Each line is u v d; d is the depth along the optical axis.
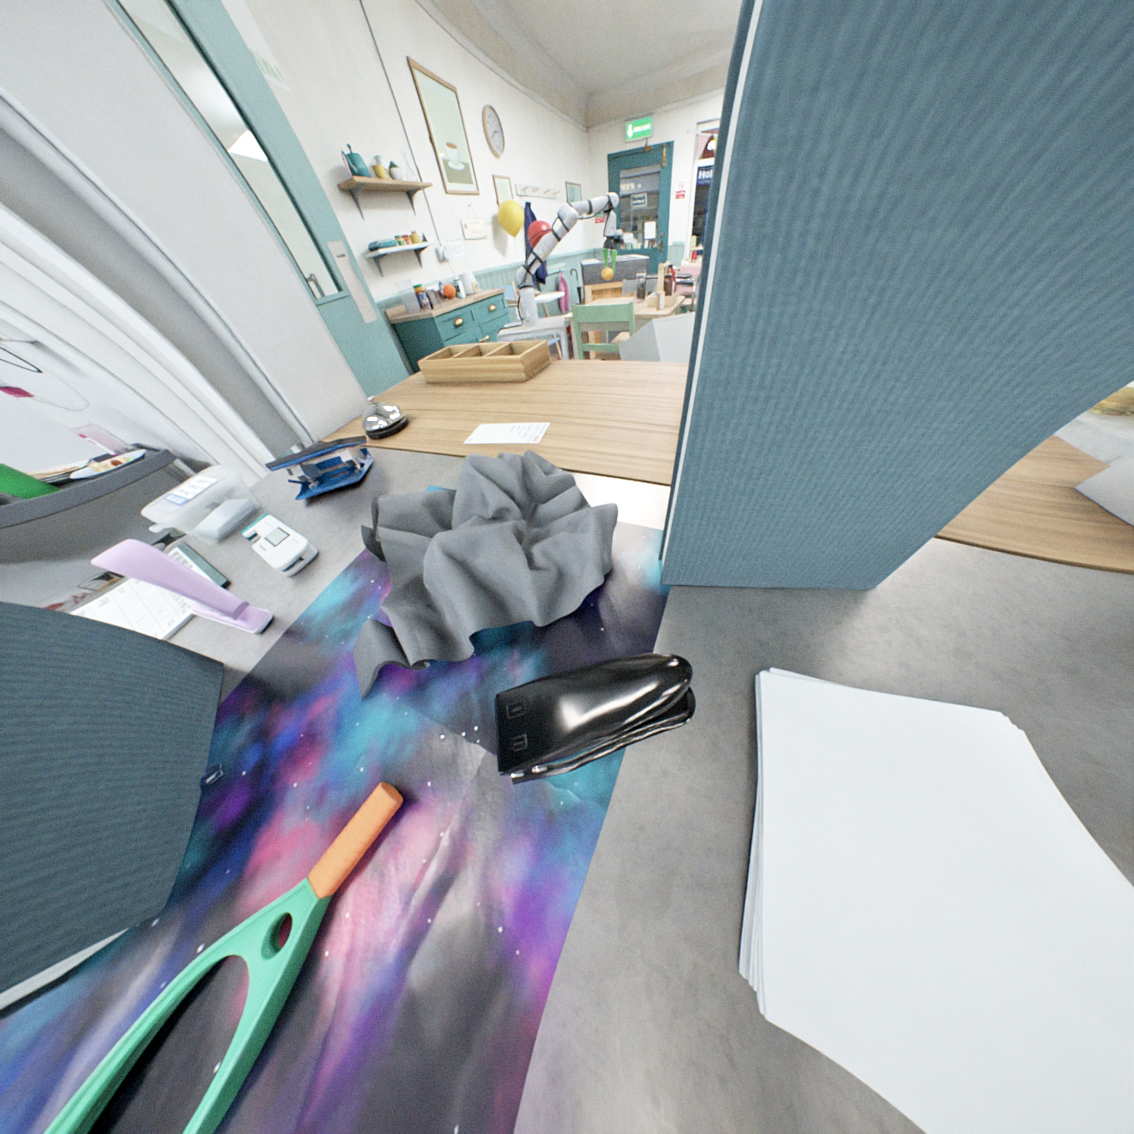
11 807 0.120
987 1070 0.087
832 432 0.129
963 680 0.170
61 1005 0.122
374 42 1.358
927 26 0.055
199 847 0.149
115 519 1.014
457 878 0.138
